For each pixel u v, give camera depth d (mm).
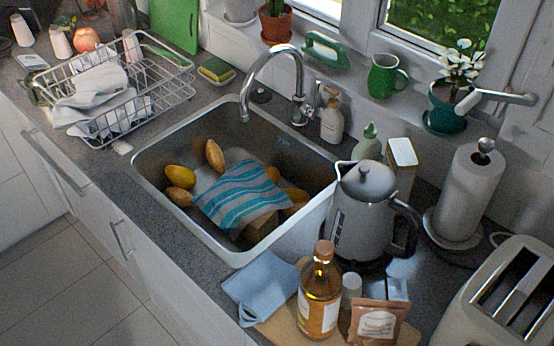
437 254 1105
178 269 1313
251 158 1523
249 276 1056
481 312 805
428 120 1144
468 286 839
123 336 1920
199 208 1451
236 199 1353
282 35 1392
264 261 1082
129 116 1395
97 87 1398
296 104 1368
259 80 1575
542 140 968
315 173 1401
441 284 1056
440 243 1117
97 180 1281
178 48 1723
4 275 2119
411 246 987
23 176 2003
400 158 1066
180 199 1420
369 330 864
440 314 1007
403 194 1122
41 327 1950
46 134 1427
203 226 1404
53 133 1413
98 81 1402
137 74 1615
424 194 1236
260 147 1546
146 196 1241
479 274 856
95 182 1291
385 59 1211
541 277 849
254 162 1503
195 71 1624
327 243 784
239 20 1473
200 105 1497
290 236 1149
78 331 1936
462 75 1038
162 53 1658
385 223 997
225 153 1615
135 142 1383
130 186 1265
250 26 1492
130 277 2106
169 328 1941
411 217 937
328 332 924
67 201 2130
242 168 1477
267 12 1395
